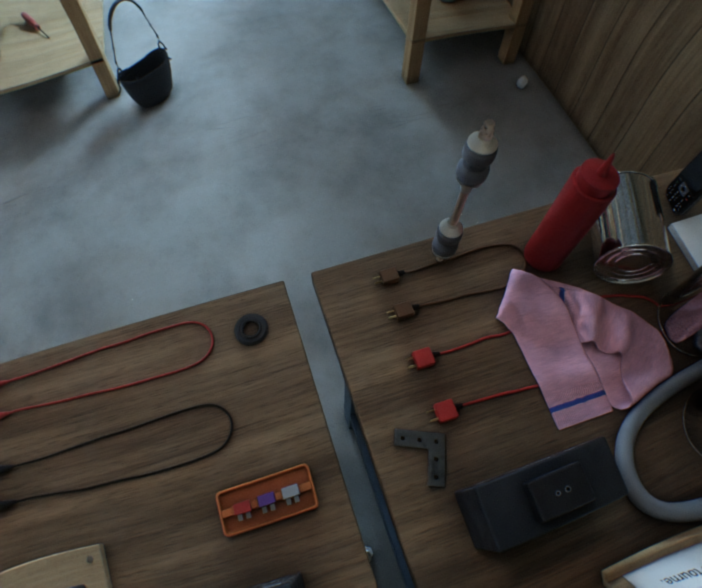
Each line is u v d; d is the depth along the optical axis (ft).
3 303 5.302
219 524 1.728
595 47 5.477
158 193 5.931
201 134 6.338
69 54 6.117
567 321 2.028
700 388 1.913
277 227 5.710
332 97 6.609
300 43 7.106
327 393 4.852
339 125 6.389
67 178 6.062
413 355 1.958
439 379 1.954
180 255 5.550
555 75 6.443
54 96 6.770
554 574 1.639
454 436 1.858
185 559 1.675
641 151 5.357
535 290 2.098
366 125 6.386
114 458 1.826
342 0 7.587
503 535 1.427
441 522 1.729
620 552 1.660
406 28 6.163
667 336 1.999
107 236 5.669
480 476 1.795
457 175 1.635
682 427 1.853
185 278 5.422
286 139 6.290
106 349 2.016
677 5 4.369
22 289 5.378
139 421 1.887
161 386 1.948
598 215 1.755
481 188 5.935
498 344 2.017
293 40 7.139
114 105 6.614
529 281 2.103
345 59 6.941
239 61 6.947
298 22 7.333
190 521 1.732
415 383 1.947
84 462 1.817
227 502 1.752
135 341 2.031
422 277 2.154
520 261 2.186
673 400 1.903
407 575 3.531
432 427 1.873
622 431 1.804
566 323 2.025
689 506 1.660
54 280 5.423
